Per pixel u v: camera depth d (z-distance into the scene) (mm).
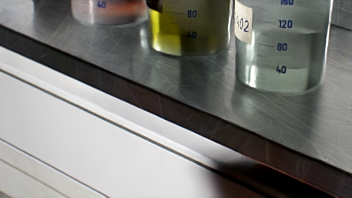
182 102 592
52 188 1087
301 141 548
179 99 595
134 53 664
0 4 748
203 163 854
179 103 593
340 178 519
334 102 602
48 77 1002
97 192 974
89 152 961
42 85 992
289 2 581
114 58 654
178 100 594
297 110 588
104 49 669
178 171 875
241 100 598
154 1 651
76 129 966
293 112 585
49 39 682
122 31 705
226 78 630
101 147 946
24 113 1023
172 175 883
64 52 661
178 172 876
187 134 891
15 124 1040
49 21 717
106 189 957
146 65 645
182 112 593
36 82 998
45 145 1011
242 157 853
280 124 568
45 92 987
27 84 1006
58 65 668
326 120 576
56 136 993
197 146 869
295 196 792
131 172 923
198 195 865
